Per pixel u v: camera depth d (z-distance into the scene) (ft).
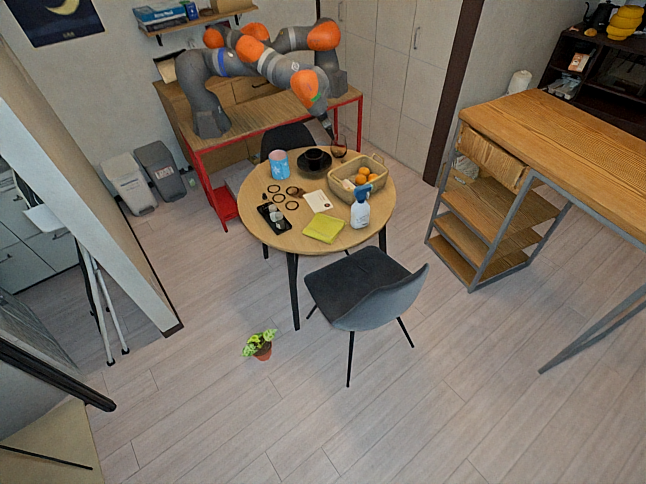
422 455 5.087
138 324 6.724
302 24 9.402
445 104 7.492
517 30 7.091
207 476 5.023
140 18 6.745
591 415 5.348
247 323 6.643
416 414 5.458
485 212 6.197
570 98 8.851
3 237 6.300
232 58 5.564
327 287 5.323
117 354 6.330
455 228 6.938
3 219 6.128
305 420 5.466
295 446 5.231
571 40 8.557
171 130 8.932
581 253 7.433
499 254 6.455
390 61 8.269
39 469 4.510
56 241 6.933
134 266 5.105
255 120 7.093
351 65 9.447
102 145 8.140
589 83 8.352
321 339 6.363
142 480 5.022
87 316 6.891
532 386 5.666
